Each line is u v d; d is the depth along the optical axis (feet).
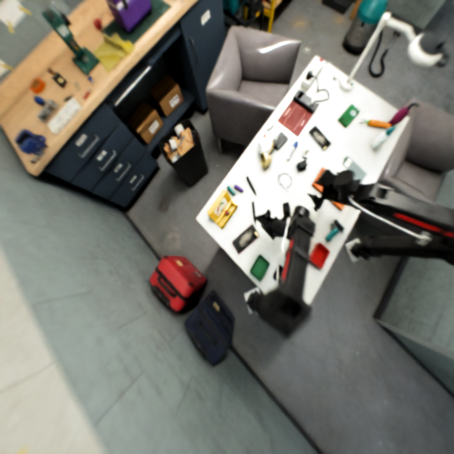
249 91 4.376
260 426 2.969
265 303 1.117
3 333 1.273
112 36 3.356
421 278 3.867
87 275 2.426
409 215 1.227
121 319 2.352
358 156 2.660
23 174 2.844
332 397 4.185
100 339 1.894
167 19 3.340
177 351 2.792
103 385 1.581
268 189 2.663
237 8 5.185
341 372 4.285
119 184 4.658
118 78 3.201
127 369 1.890
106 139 3.708
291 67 4.136
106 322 2.121
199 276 4.353
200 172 5.363
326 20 6.895
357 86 2.941
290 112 2.909
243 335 4.674
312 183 2.610
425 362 3.818
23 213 2.264
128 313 2.545
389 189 1.339
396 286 4.373
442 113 3.029
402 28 1.993
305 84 2.922
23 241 1.973
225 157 5.861
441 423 3.855
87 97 3.065
